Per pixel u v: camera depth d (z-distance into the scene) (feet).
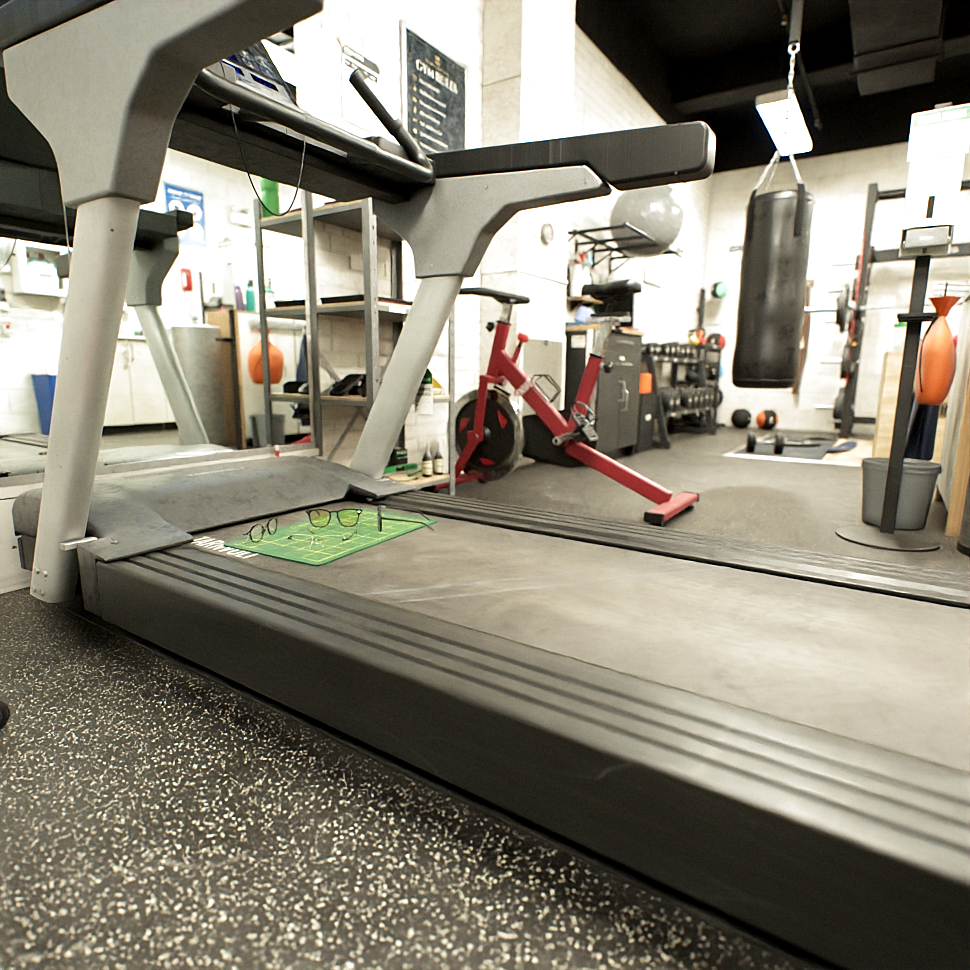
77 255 3.452
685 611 3.397
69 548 4.147
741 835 1.844
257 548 4.469
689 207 20.818
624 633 3.100
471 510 5.558
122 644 4.407
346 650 2.761
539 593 3.650
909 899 1.614
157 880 2.378
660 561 4.298
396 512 5.705
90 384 3.683
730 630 3.150
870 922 1.677
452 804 2.813
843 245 20.684
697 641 3.017
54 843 2.557
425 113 9.354
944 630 3.179
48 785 2.912
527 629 3.136
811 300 21.438
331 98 7.919
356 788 2.914
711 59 17.557
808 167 20.915
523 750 2.261
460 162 5.438
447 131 9.829
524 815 2.304
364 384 7.884
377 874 2.417
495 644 2.826
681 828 1.951
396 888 2.353
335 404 7.969
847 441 17.763
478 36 10.305
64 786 2.906
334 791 2.891
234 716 3.508
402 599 3.530
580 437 8.402
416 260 5.861
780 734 2.141
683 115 19.275
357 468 6.744
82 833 2.614
